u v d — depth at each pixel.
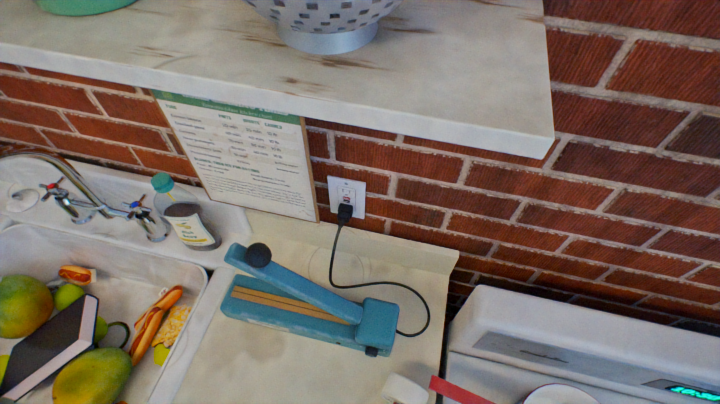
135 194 0.821
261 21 0.308
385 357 0.711
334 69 0.272
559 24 0.369
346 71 0.271
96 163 0.821
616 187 0.525
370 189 0.661
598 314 0.588
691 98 0.395
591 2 0.345
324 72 0.270
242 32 0.298
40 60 0.288
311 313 0.694
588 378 0.674
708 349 0.560
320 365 0.701
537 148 0.243
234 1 0.326
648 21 0.346
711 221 0.531
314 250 0.841
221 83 0.263
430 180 0.607
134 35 0.292
